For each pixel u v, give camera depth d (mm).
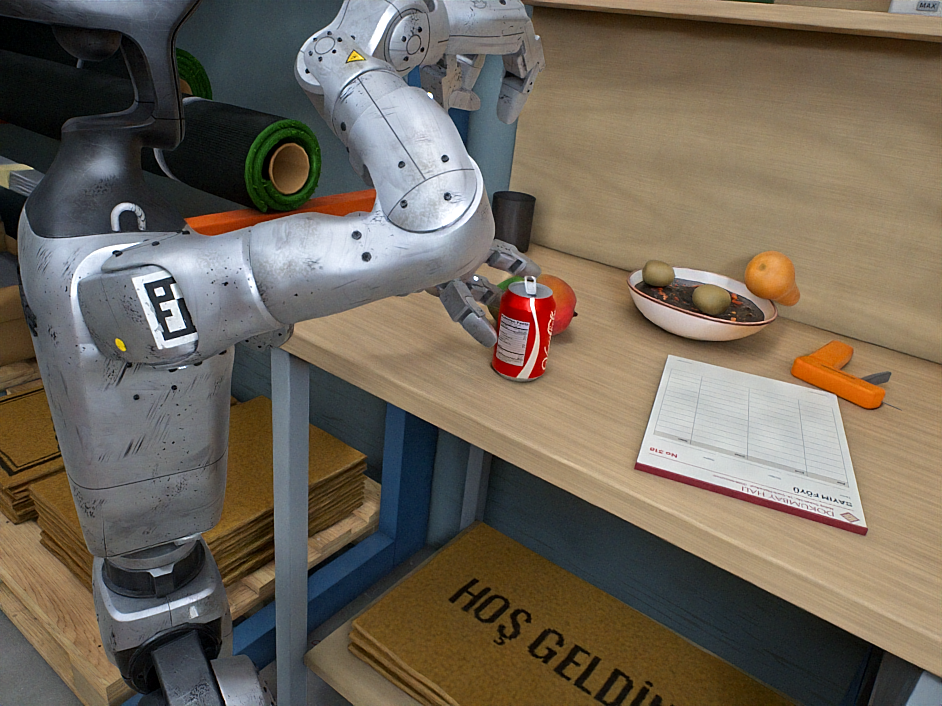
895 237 1018
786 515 654
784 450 747
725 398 845
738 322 934
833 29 888
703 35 1095
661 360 945
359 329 938
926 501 699
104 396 502
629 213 1255
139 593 662
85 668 1304
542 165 1333
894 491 709
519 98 612
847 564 599
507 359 831
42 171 2650
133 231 488
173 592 672
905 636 546
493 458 1662
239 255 418
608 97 1216
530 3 1153
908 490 714
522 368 830
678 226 1207
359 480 1752
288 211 1133
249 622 1482
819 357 942
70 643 1340
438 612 1315
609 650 1274
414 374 836
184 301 433
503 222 1294
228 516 1465
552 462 710
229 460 1639
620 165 1239
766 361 978
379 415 1870
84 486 534
